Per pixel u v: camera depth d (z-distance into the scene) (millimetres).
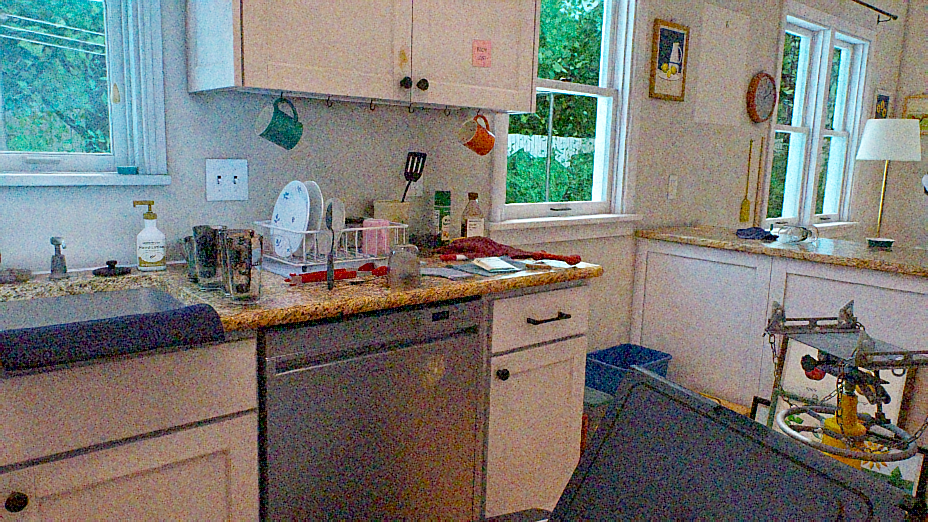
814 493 1033
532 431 1923
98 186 1667
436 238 2226
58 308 1524
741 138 3681
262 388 1368
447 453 1704
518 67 2093
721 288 2874
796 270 2617
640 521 1268
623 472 1358
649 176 3174
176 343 1162
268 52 1574
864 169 4895
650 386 1421
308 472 1444
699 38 3280
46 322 1512
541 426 1946
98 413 1155
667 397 1369
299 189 1789
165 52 1723
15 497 1066
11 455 1079
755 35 3622
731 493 1145
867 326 2444
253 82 1556
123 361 1169
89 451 1161
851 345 1809
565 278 1883
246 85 1546
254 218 1940
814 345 1797
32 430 1093
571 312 1950
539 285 1873
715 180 3567
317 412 1437
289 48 1607
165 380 1221
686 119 3307
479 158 2467
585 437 2702
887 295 2386
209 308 1238
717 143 3527
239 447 1334
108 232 1696
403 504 1633
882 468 2336
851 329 1973
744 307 2801
